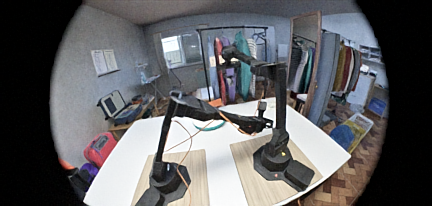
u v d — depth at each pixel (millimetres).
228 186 389
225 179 421
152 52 2997
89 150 680
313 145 481
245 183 378
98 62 1120
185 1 1811
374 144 682
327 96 887
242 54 465
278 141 358
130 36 1999
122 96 1725
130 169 461
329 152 404
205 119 275
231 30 3154
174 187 351
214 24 2991
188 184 387
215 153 564
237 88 1494
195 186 385
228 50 499
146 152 587
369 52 1052
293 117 746
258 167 428
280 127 353
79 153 635
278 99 327
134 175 429
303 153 441
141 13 1751
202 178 419
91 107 975
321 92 933
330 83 813
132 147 624
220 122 810
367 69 1303
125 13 1458
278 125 354
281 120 347
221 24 3023
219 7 2414
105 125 1196
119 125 1307
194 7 2213
